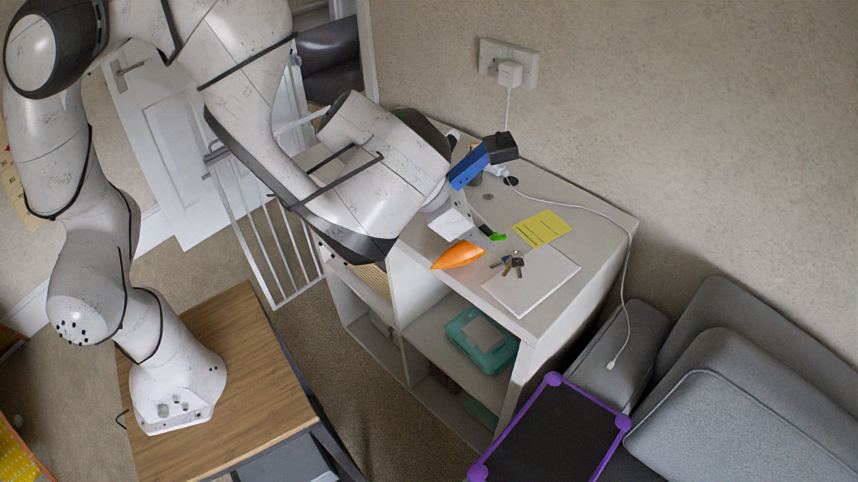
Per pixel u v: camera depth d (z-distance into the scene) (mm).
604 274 767
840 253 468
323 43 2268
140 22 242
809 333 575
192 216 1824
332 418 1278
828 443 337
